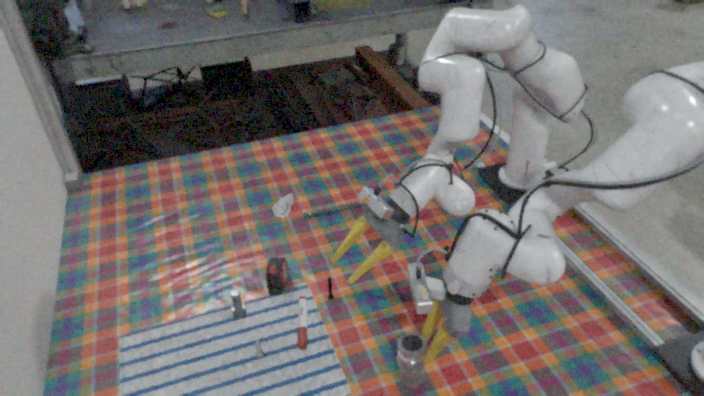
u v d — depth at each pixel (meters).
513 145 1.495
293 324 1.206
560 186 0.875
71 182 1.630
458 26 1.189
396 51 3.655
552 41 4.496
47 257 1.312
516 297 1.254
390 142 1.807
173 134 3.052
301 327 1.175
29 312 1.119
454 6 2.685
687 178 2.944
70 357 1.163
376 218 1.235
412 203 1.199
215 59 2.463
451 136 1.180
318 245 1.415
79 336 1.206
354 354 1.143
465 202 1.221
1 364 0.941
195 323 1.217
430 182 1.196
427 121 1.910
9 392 0.948
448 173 1.203
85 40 2.372
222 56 2.465
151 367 1.130
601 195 0.782
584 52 4.297
